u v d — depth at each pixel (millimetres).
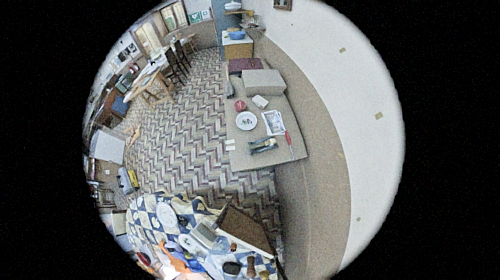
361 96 145
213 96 1655
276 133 539
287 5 173
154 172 1250
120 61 1132
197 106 1601
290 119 566
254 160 498
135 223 370
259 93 601
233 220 448
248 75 572
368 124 143
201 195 1158
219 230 299
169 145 1391
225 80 691
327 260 168
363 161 168
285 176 882
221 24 1079
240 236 313
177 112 1589
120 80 1609
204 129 1452
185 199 597
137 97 1957
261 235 414
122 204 968
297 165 641
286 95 633
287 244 771
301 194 590
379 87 73
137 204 437
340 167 273
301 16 180
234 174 1241
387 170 75
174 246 327
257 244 299
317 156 422
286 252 762
